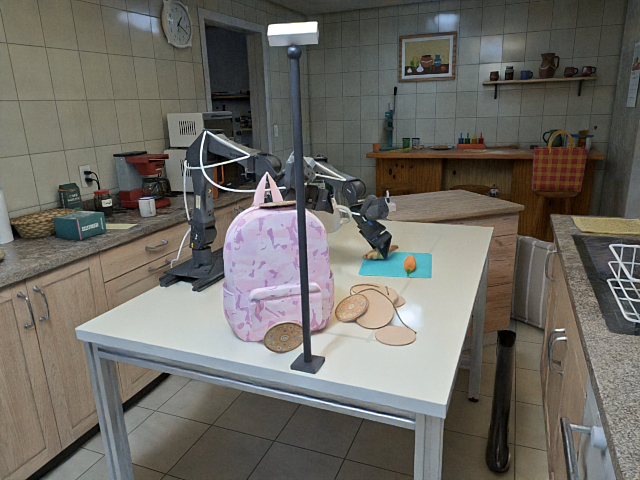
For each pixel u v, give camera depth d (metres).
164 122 3.177
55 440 1.930
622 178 3.724
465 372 2.604
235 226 1.122
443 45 4.675
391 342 1.139
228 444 2.116
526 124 4.601
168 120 3.064
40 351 1.840
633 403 0.853
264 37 4.313
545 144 4.586
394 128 5.085
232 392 2.501
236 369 1.097
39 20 2.303
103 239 2.084
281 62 4.668
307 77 5.268
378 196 5.052
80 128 2.567
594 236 1.852
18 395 1.774
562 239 1.836
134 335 1.235
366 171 5.331
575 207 4.373
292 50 0.866
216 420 2.282
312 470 1.948
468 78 4.682
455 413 2.267
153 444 2.134
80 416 2.048
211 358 1.118
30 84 2.285
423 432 0.957
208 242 1.605
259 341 1.179
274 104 4.599
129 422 2.291
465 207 2.620
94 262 2.046
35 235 2.136
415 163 4.811
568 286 1.423
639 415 0.820
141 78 2.954
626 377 0.931
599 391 0.893
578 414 1.238
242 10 3.954
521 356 2.743
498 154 4.238
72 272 1.946
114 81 2.758
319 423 2.233
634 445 0.751
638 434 0.775
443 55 4.699
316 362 1.050
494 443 1.965
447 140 4.915
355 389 0.981
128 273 2.237
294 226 1.128
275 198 1.207
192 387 2.559
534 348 2.825
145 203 2.467
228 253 1.117
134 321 1.318
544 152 3.851
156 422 2.283
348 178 1.657
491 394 2.402
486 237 1.986
